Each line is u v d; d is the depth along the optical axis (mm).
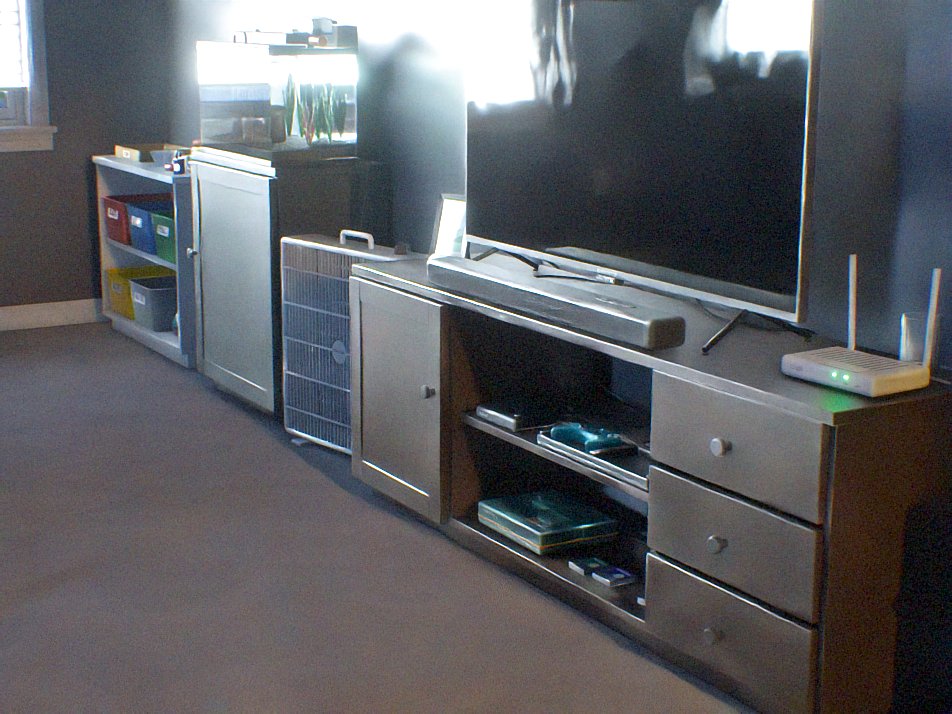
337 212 4374
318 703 2694
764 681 2574
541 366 3503
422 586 3239
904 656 2567
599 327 2889
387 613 3094
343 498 3814
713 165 2866
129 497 3812
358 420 3749
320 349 4171
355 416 3761
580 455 3033
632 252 3104
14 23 5591
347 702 2698
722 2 2799
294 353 4267
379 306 3596
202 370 4841
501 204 3500
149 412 4607
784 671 2528
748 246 2807
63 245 5810
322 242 4138
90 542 3492
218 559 3390
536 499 3415
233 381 4634
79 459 4128
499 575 3304
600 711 2669
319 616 3077
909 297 2826
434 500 3466
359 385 3725
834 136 2945
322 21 4728
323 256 4294
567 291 3032
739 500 2585
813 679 2487
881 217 2864
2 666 2837
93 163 5810
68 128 5740
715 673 2758
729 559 2618
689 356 2755
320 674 2810
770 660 2555
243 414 4591
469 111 3576
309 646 2933
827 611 2458
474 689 2752
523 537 3250
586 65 3171
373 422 3694
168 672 2815
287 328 4275
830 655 2479
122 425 4463
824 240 2996
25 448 4227
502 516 3317
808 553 2450
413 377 3501
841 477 2419
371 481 3725
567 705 2691
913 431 2480
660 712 2667
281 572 3314
